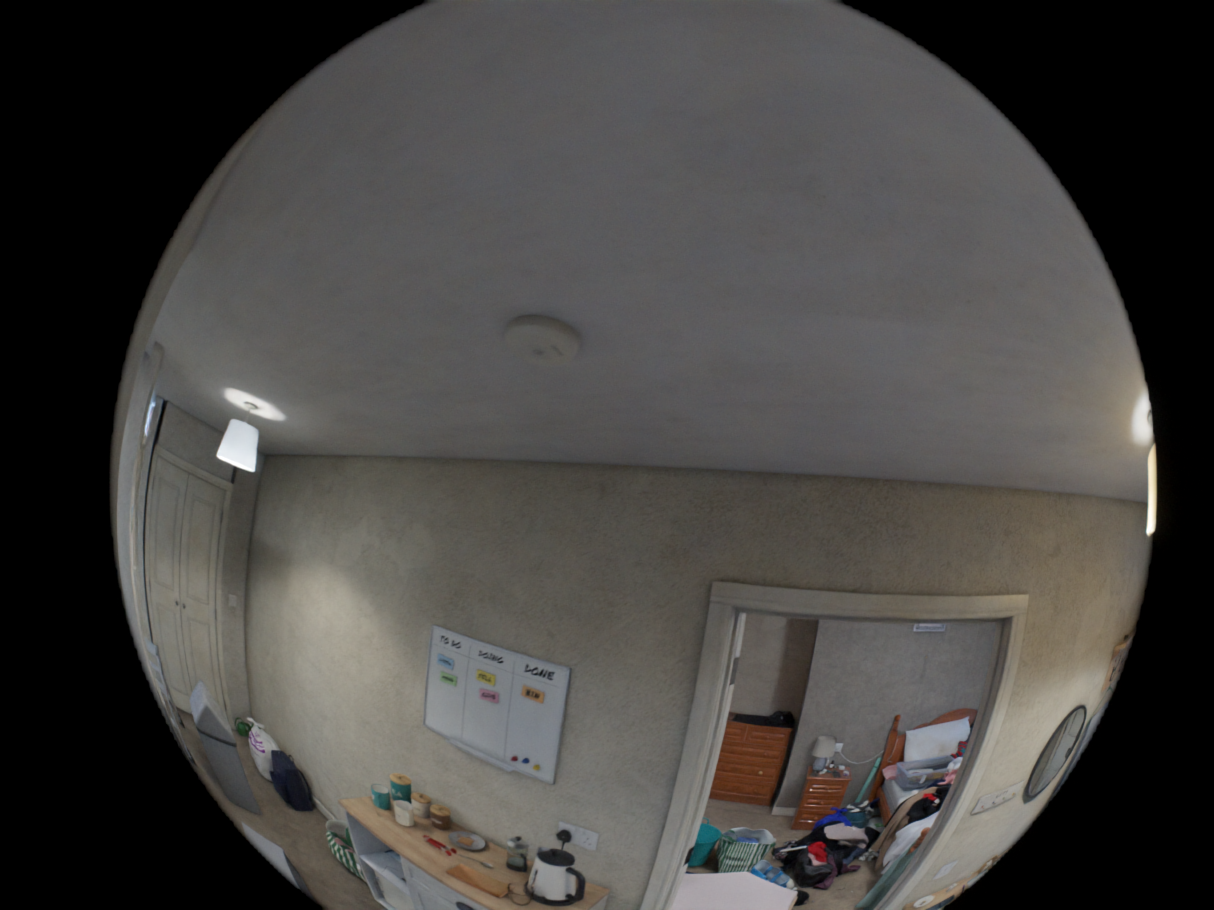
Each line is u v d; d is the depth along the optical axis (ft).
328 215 1.441
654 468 4.818
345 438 5.759
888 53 0.417
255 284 1.880
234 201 0.957
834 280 1.666
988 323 1.501
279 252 1.624
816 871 6.164
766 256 1.640
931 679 10.509
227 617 7.240
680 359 2.622
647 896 3.342
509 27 0.606
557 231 1.684
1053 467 2.570
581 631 4.618
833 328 2.003
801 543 4.086
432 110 0.962
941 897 1.325
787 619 14.804
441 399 3.797
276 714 6.538
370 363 3.162
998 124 0.357
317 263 1.818
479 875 3.160
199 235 0.987
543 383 3.230
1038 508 3.123
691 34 0.657
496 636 4.955
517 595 4.995
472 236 1.728
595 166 1.305
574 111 1.044
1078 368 1.318
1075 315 0.998
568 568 4.861
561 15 0.578
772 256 1.631
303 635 6.456
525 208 1.549
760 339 2.257
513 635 4.881
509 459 5.478
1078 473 2.434
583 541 4.883
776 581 4.078
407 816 3.742
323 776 5.558
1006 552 3.214
